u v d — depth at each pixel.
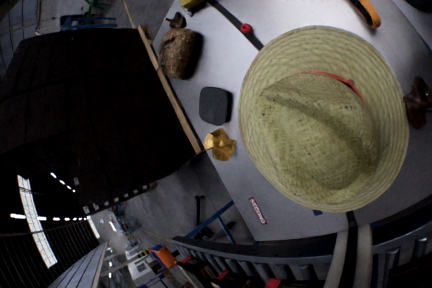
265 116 0.173
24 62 0.627
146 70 1.715
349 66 0.160
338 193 0.138
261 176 0.373
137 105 1.443
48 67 0.870
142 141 1.321
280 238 0.371
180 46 0.363
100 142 1.072
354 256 0.148
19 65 0.571
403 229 0.127
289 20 0.221
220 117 0.392
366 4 0.084
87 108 1.092
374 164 0.098
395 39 0.087
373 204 0.183
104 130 1.132
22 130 0.586
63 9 5.165
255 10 0.257
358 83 0.154
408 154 0.120
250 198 0.415
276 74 0.254
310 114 0.132
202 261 0.802
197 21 0.373
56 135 0.839
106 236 21.584
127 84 1.462
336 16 0.155
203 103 0.421
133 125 1.327
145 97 1.542
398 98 0.118
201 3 0.334
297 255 0.362
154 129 1.449
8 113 0.476
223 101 0.372
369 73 0.141
